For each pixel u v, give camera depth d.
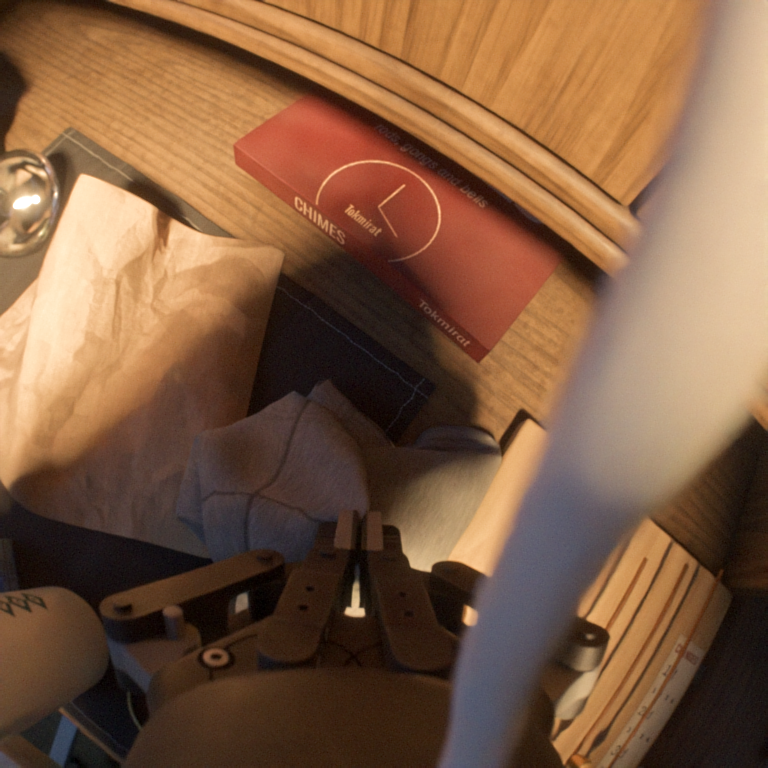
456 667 0.096
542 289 0.345
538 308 0.340
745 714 0.291
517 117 0.136
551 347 0.333
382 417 0.302
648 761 0.274
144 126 0.342
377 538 0.163
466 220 0.274
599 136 0.122
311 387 0.302
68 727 0.621
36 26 0.375
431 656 0.087
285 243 0.327
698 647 0.267
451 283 0.261
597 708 0.249
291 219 0.333
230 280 0.303
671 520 0.311
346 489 0.199
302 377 0.302
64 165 0.322
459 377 0.317
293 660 0.083
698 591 0.279
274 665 0.083
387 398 0.306
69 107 0.341
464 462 0.263
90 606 0.246
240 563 0.134
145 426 0.266
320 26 0.149
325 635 0.099
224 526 0.198
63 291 0.231
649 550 0.282
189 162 0.336
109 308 0.256
